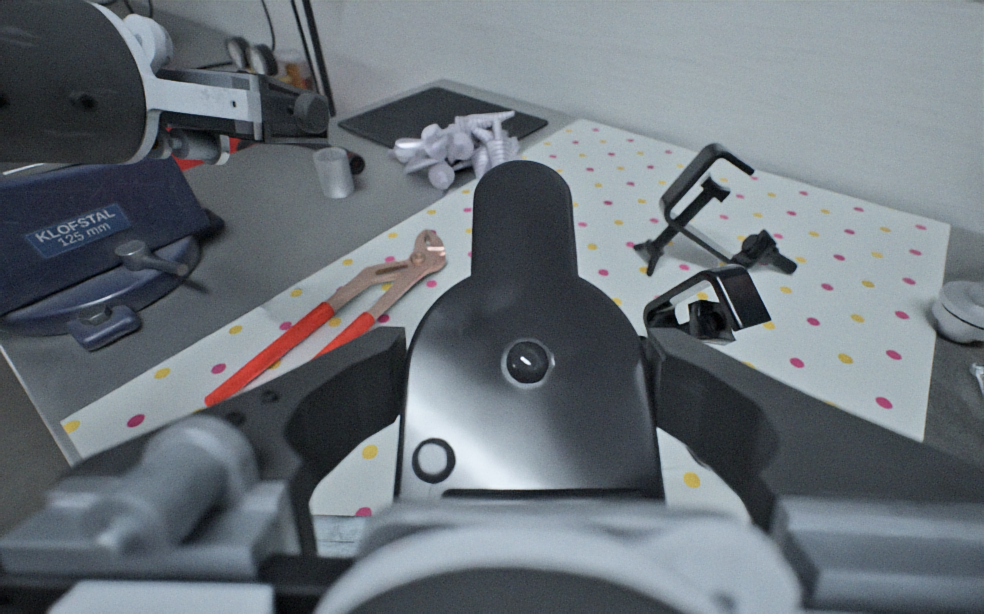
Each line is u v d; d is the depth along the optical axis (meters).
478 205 0.166
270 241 0.447
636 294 0.389
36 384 0.321
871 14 0.435
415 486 0.126
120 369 0.331
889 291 0.395
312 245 0.443
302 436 0.103
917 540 0.066
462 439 0.131
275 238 0.451
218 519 0.071
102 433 0.290
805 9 0.461
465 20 0.724
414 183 0.532
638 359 0.142
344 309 0.373
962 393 0.322
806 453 0.081
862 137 0.489
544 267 0.155
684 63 0.558
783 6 0.471
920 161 0.471
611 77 0.625
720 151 0.340
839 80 0.475
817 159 0.525
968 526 0.066
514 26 0.676
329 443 0.115
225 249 0.437
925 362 0.338
